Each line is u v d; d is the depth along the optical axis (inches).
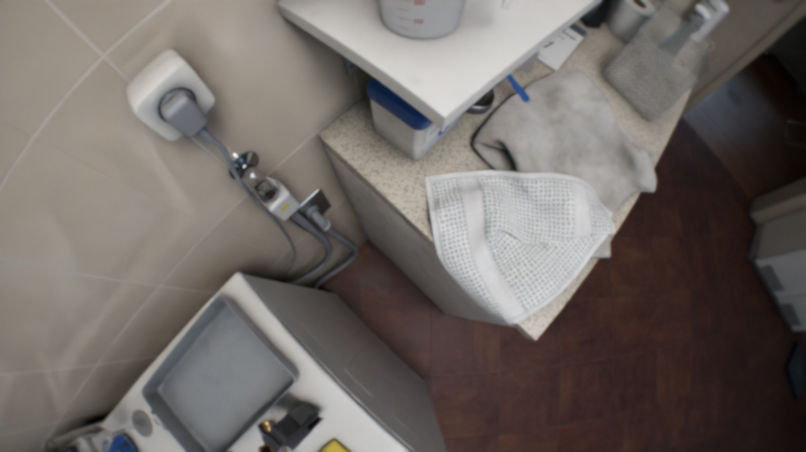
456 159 20.22
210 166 15.20
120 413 17.10
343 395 17.93
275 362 18.34
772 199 47.06
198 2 8.16
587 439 44.75
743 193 55.87
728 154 58.70
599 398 46.61
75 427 18.04
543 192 17.78
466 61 9.56
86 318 13.55
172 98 8.74
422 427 24.01
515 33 9.94
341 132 20.84
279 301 22.68
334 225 37.48
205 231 18.80
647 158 17.88
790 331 45.72
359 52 9.71
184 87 9.12
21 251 7.76
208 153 14.43
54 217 8.67
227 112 13.47
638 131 20.85
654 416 44.74
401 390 30.26
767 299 48.66
